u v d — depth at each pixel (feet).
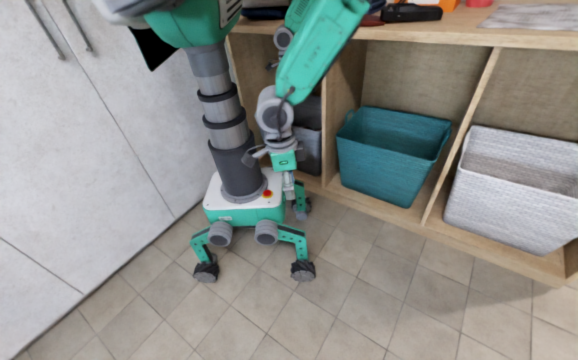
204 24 1.619
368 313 3.308
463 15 2.681
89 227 3.436
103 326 3.545
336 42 1.311
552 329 2.972
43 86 2.609
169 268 4.115
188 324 3.445
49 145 2.805
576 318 3.026
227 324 3.392
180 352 3.206
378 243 4.048
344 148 4.012
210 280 3.771
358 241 4.113
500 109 3.621
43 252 3.094
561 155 3.396
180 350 3.222
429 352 2.934
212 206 3.199
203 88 2.378
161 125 3.796
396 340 3.055
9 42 2.328
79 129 2.981
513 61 3.243
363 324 3.220
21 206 2.781
